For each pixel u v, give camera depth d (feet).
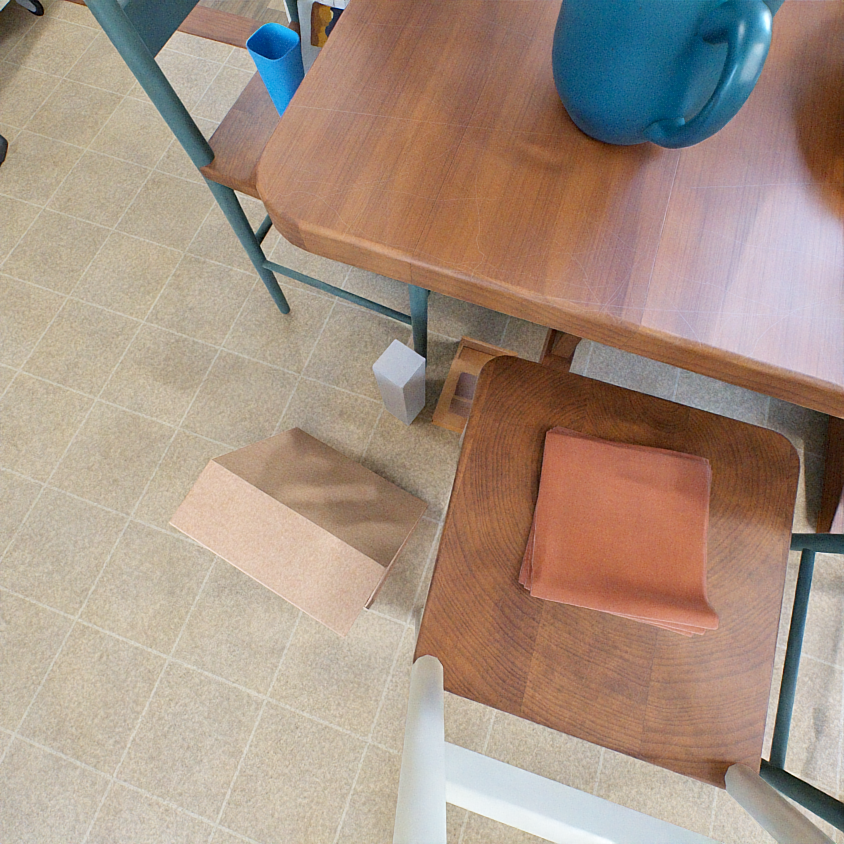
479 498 1.583
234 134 2.063
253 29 4.330
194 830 2.499
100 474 3.077
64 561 2.911
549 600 1.486
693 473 1.568
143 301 3.471
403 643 2.779
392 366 2.368
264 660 2.748
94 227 3.669
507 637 1.453
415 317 2.521
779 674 2.739
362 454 3.127
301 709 2.673
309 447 2.619
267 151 0.785
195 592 2.860
